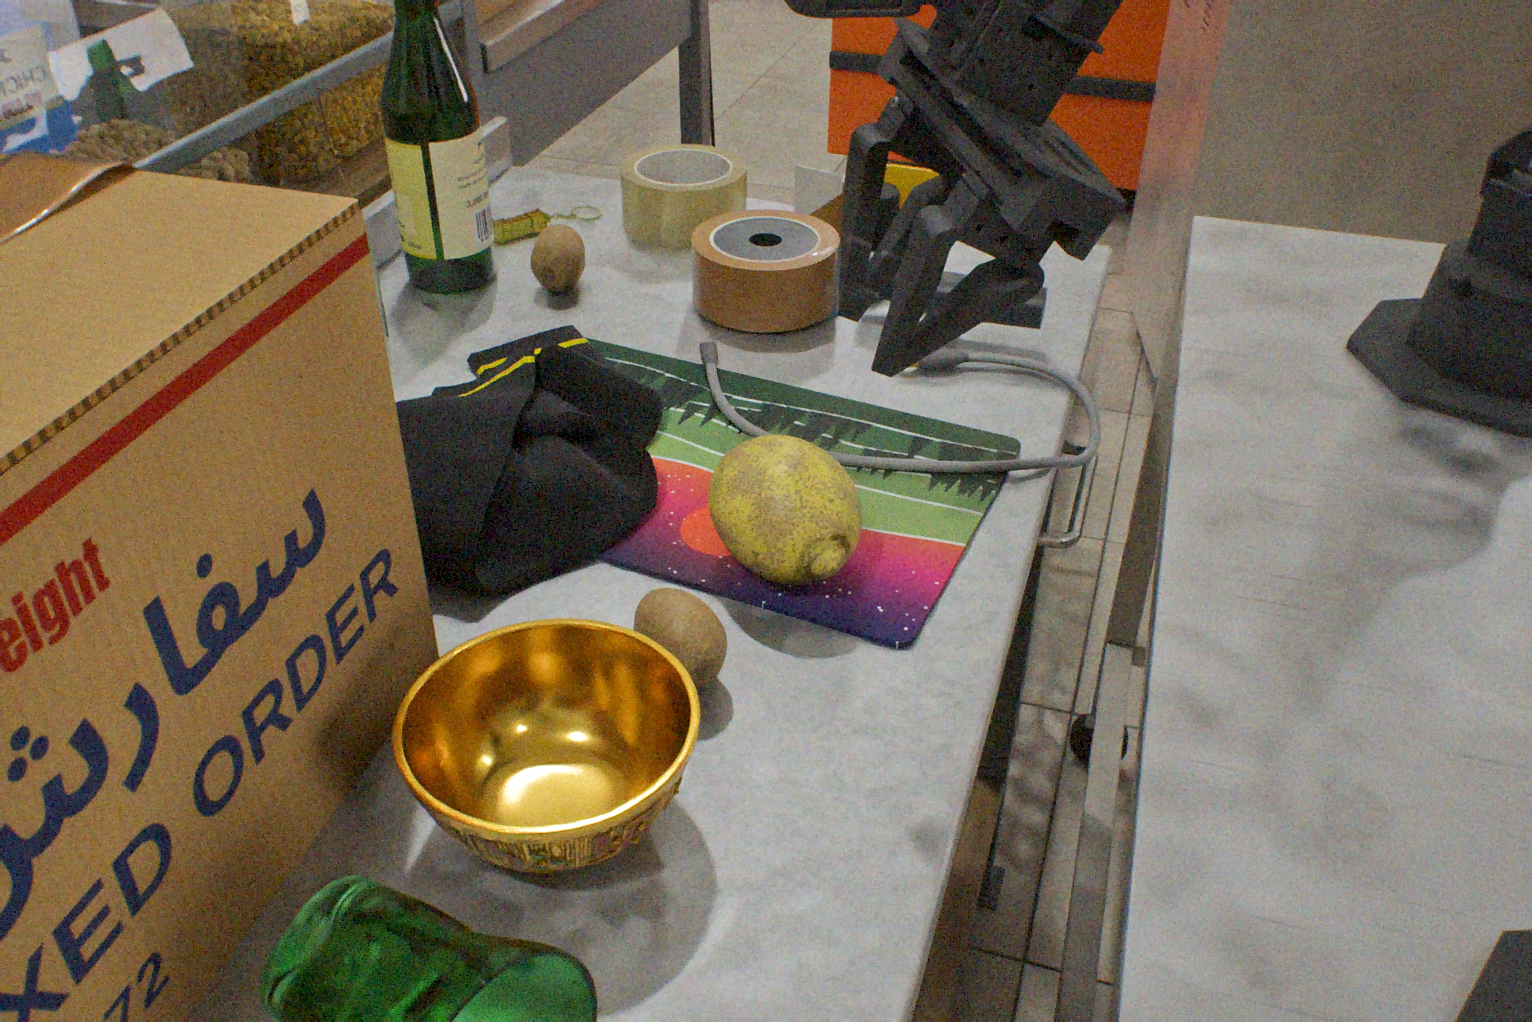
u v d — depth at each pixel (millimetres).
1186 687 747
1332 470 928
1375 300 1143
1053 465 816
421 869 565
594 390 833
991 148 530
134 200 524
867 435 842
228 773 505
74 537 407
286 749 542
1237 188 2092
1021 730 1735
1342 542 859
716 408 868
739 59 4065
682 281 1029
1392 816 671
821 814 592
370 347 554
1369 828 665
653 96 3781
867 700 651
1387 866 646
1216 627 790
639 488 771
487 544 729
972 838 1342
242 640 499
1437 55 1954
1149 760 702
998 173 480
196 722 480
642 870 566
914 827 586
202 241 493
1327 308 1130
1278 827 665
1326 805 677
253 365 479
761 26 4355
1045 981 1428
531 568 723
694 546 746
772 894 556
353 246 529
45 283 462
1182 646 776
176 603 458
